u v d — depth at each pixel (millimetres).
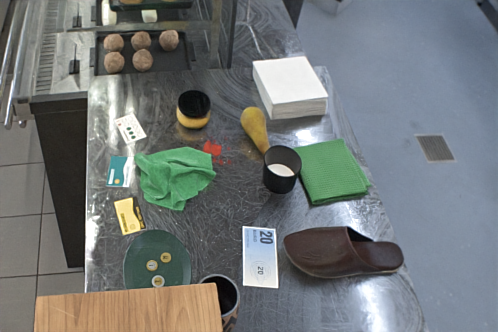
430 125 2629
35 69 1519
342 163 1170
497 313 1972
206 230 1082
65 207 1770
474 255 2143
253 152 1208
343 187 1127
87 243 1069
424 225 2244
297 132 1246
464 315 1976
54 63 1544
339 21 3193
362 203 1117
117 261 1043
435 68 2928
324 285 1001
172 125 1263
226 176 1166
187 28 1325
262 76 1294
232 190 1143
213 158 1198
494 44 3121
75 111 1472
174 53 1542
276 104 1245
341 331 944
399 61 2956
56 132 1523
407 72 2895
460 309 1992
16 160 2512
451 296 2029
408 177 2412
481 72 2926
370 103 2724
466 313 1980
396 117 2661
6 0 3170
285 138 1234
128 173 1175
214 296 749
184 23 1314
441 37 3132
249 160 1193
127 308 741
